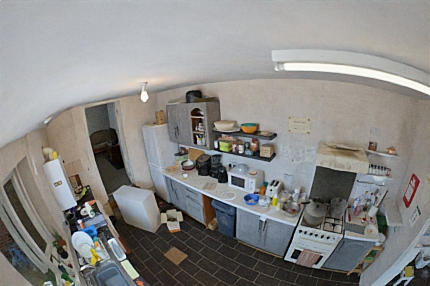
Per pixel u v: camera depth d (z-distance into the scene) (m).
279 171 2.114
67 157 2.017
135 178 3.316
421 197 0.384
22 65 0.103
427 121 0.395
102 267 0.893
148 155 3.277
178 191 2.847
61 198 1.267
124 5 0.161
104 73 0.615
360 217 1.204
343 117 1.380
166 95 3.230
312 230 1.352
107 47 0.325
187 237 2.440
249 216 1.915
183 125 2.626
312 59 0.471
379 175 1.089
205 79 1.738
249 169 2.334
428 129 0.385
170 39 0.403
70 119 1.993
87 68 0.435
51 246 0.664
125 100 2.886
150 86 1.709
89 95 1.171
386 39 0.147
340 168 1.169
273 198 1.832
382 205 1.111
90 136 5.592
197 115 2.417
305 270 1.471
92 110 5.602
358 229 1.054
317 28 0.274
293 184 2.017
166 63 0.743
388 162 1.033
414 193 0.528
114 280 0.885
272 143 2.078
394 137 0.935
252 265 1.794
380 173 1.081
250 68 1.110
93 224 1.350
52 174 1.175
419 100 0.507
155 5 0.195
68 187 1.373
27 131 0.631
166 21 0.276
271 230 1.745
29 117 0.467
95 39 0.244
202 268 1.808
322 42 0.364
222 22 0.316
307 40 0.382
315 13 0.202
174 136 2.872
